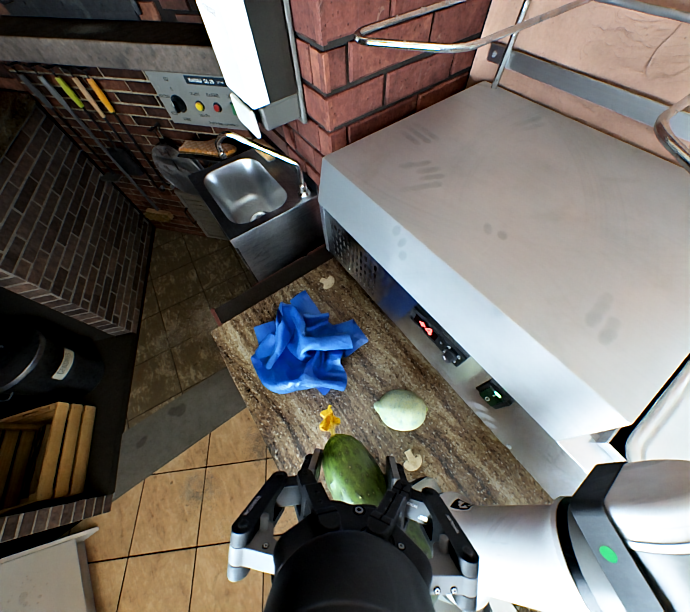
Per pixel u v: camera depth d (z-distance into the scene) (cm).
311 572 9.6
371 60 43.4
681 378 31.8
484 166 42.3
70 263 129.4
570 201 37.8
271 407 54.4
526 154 43.3
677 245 33.3
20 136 119.6
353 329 61.1
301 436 51.6
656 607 12.8
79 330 144.4
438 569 13.2
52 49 87.2
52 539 115.4
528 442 36.2
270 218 63.9
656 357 26.8
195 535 113.9
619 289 30.6
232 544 13.5
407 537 14.3
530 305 30.1
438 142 45.9
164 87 100.1
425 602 9.7
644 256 32.7
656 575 13.1
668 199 37.2
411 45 28.8
